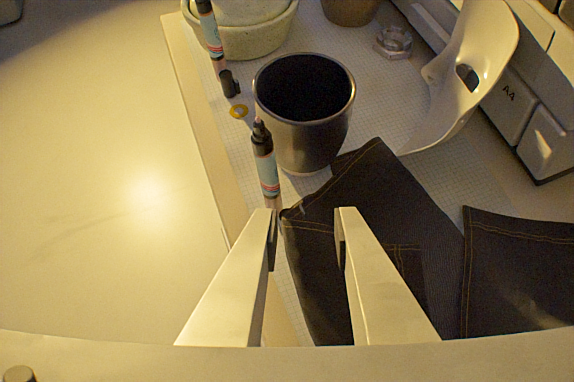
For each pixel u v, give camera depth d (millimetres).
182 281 1195
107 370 72
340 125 392
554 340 75
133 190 1352
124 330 1117
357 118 502
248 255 156
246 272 144
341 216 189
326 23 595
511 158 474
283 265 408
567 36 339
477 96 420
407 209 414
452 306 374
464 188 452
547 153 410
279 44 550
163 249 1246
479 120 503
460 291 378
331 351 78
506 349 74
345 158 466
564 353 71
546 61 374
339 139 408
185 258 1232
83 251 1239
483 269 384
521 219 428
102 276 1198
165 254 1238
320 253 355
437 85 533
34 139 1468
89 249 1243
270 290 396
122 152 1431
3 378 64
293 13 519
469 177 459
